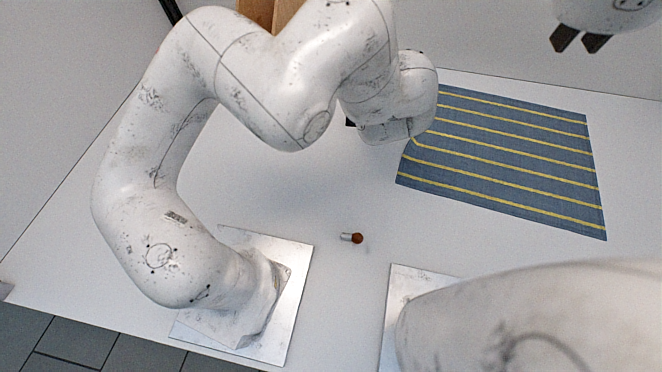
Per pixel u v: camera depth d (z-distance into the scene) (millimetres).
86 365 1061
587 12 185
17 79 500
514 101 730
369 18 203
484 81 765
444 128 686
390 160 642
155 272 242
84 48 601
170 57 243
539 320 81
